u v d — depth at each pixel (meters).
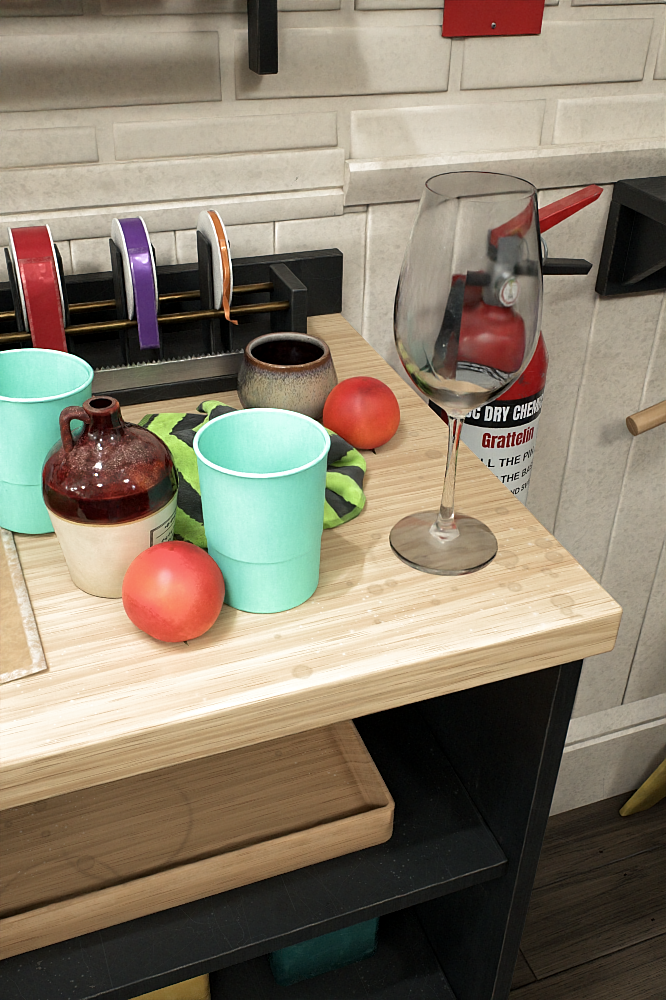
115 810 0.771
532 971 1.346
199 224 0.785
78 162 0.802
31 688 0.503
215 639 0.538
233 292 0.819
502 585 0.584
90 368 0.600
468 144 0.915
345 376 0.820
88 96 0.777
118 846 0.743
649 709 1.517
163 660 0.523
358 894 0.720
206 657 0.525
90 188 0.810
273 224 0.889
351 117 0.864
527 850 0.726
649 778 1.478
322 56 0.824
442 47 0.857
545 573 0.595
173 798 0.782
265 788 0.792
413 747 0.842
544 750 0.663
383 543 0.618
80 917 0.674
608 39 0.907
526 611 0.564
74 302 0.838
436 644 0.538
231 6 0.778
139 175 0.818
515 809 0.722
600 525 1.263
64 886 0.713
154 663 0.520
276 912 0.706
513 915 0.771
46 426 0.571
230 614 0.556
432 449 0.720
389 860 0.745
